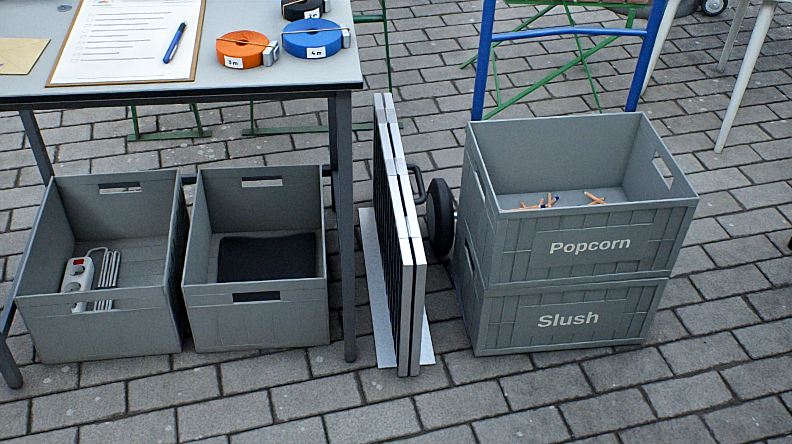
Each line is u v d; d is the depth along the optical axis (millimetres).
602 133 1733
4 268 1926
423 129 2421
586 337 1747
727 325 1841
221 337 1709
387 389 1679
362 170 2257
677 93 2616
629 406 1661
